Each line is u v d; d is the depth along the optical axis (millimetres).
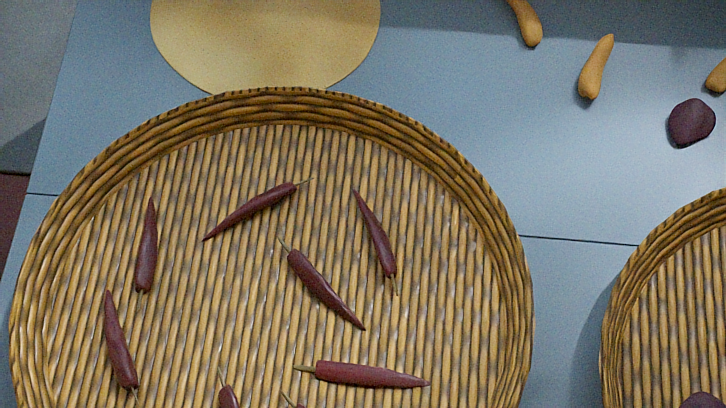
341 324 646
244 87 729
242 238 672
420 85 732
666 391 628
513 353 626
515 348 626
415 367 634
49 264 653
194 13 756
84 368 633
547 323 652
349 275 661
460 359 636
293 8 760
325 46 745
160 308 651
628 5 763
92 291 656
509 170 701
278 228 676
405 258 666
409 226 677
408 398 625
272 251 668
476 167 702
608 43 732
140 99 726
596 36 751
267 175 693
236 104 698
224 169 695
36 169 700
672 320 649
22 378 609
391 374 627
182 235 673
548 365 640
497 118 720
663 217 686
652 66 739
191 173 694
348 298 654
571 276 667
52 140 710
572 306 658
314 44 746
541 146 710
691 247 671
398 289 657
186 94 728
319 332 644
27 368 618
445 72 737
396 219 679
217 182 691
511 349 630
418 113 721
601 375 608
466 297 655
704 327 647
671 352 639
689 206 657
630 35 751
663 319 649
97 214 680
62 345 640
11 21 1389
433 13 760
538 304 658
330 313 649
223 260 665
